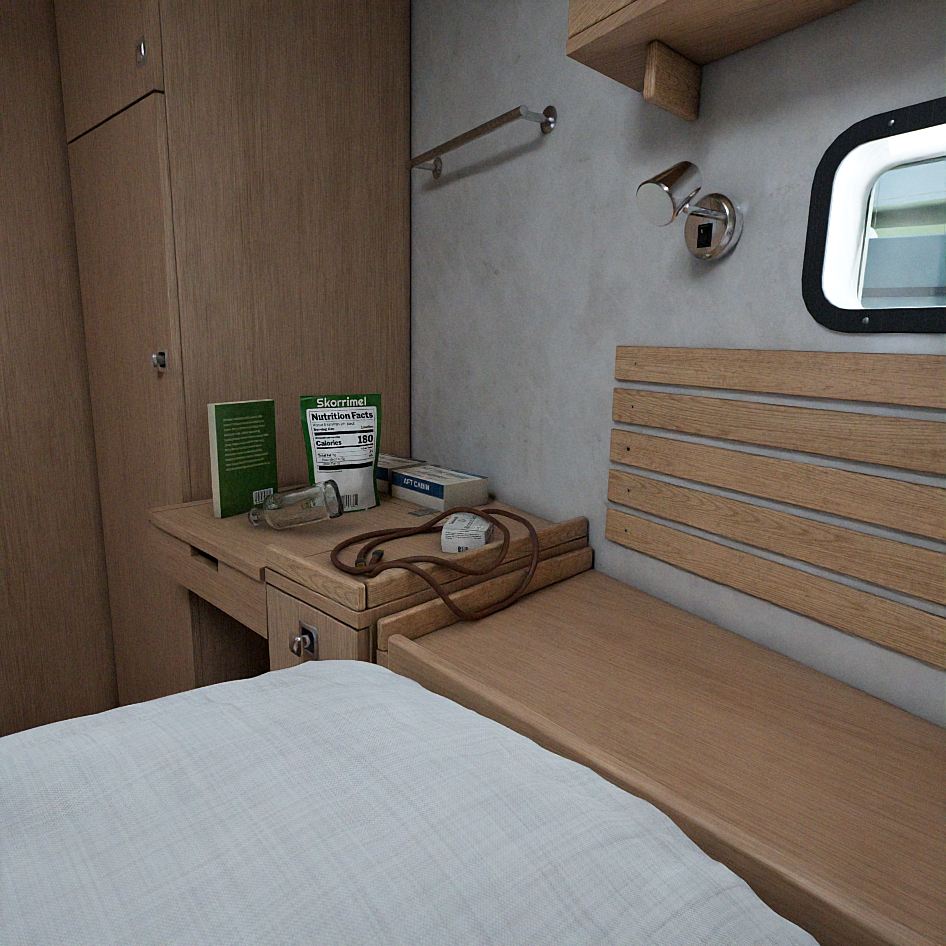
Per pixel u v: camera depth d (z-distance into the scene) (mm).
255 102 1127
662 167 813
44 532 1408
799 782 513
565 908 232
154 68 1012
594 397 954
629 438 891
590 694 635
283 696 347
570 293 980
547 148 997
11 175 1278
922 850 447
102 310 1299
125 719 315
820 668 691
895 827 467
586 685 651
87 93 1210
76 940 190
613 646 735
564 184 971
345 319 1316
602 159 900
